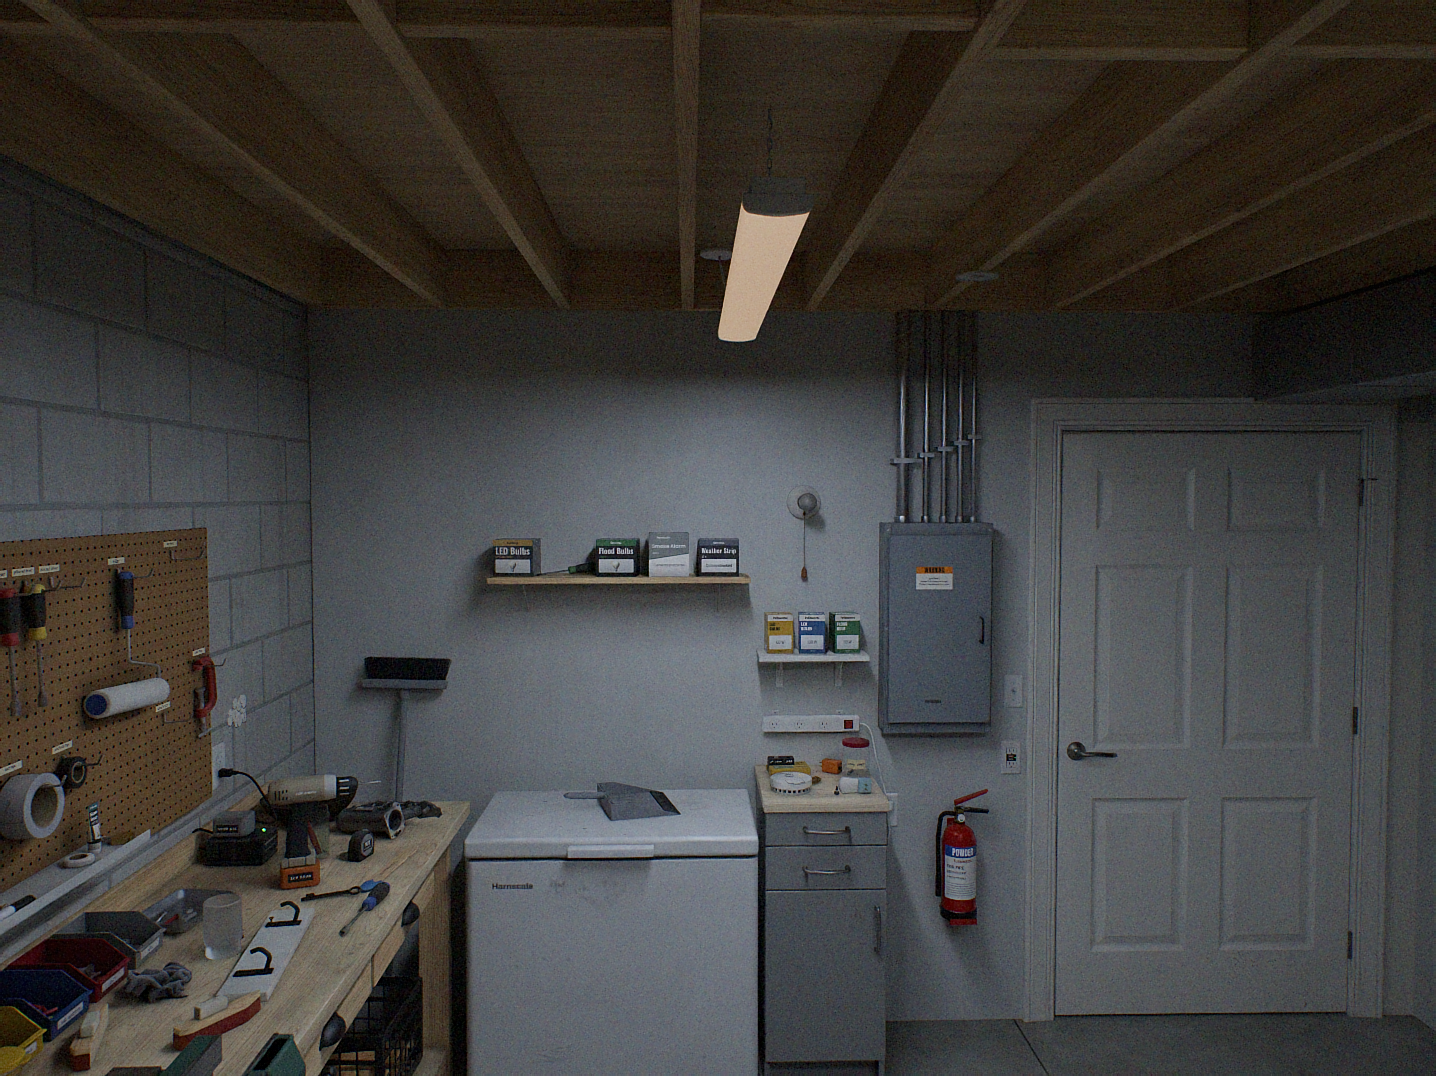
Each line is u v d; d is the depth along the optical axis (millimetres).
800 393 3409
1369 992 3538
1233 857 3525
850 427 3419
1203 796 3508
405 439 3377
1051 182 2201
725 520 3419
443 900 2984
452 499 3390
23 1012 1713
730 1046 2905
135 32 1460
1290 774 3514
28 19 1347
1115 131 1873
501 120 2109
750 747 3455
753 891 2892
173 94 1566
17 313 1907
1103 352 3433
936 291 3218
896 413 3421
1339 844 3530
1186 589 3485
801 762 3373
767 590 3434
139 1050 1689
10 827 1801
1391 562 3471
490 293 3327
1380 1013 3537
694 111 1622
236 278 2827
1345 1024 3494
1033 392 3432
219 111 1719
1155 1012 3536
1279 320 3287
